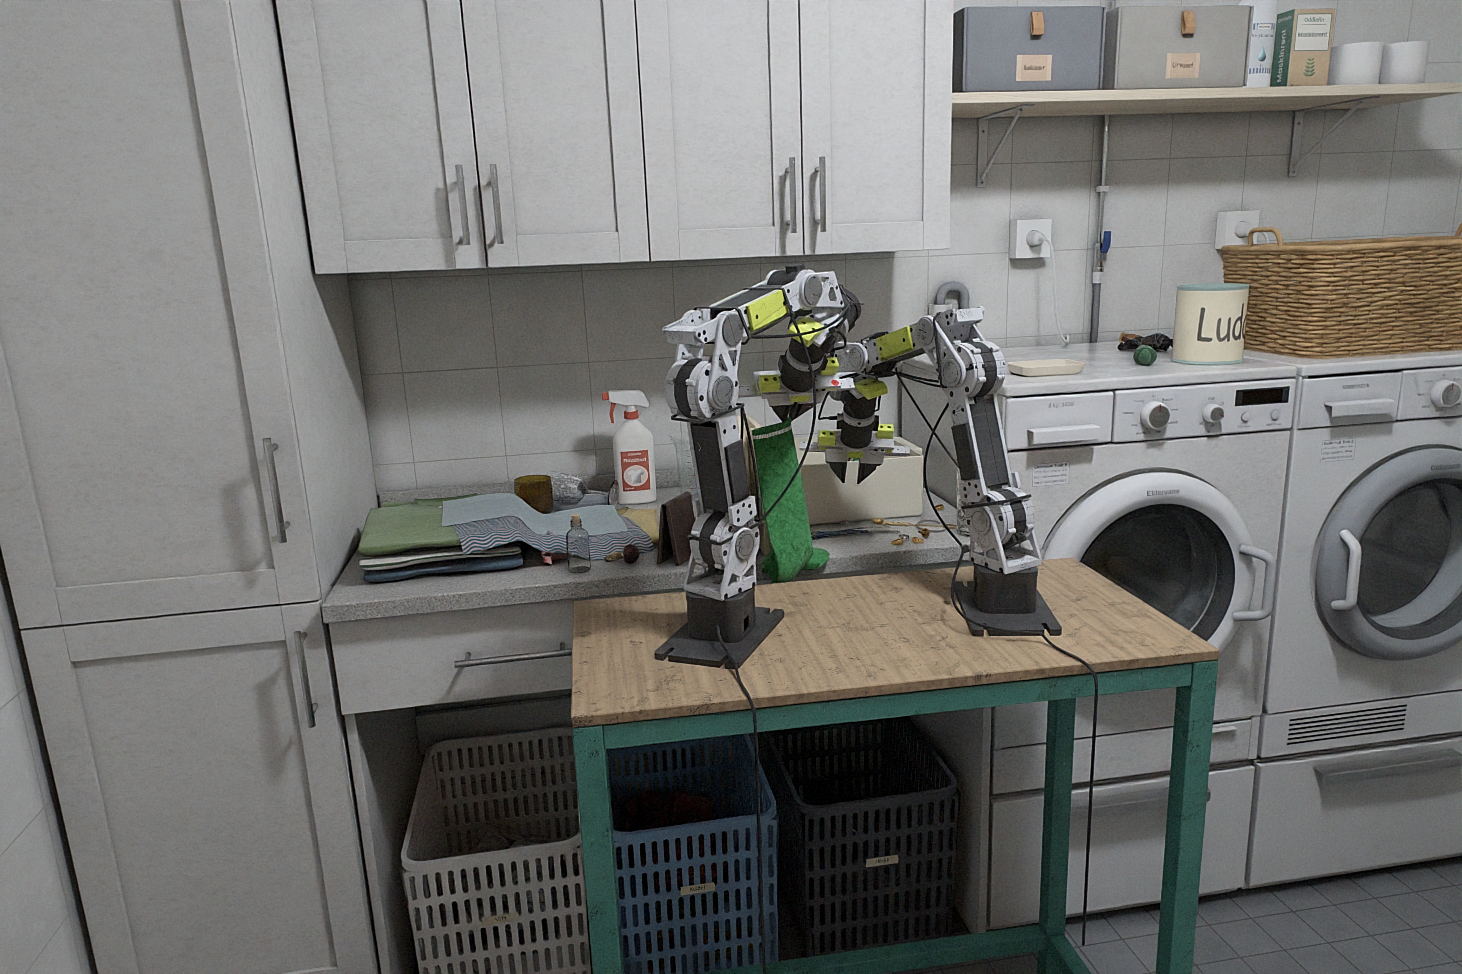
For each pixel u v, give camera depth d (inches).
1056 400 72.06
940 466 84.62
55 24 55.15
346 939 71.03
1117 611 59.65
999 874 81.44
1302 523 78.65
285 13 65.96
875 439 72.07
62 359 59.12
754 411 91.76
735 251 75.06
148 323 59.50
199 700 65.38
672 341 52.61
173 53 56.47
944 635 57.04
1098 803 80.47
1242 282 84.20
